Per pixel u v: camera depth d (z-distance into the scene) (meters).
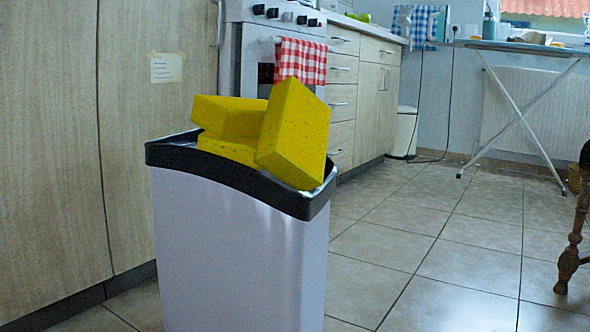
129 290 0.995
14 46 0.594
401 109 2.747
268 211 0.615
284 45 1.103
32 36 0.619
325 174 0.813
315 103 0.701
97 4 0.735
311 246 0.681
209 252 0.665
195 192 0.648
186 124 1.021
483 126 2.623
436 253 1.320
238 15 1.032
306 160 0.628
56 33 0.660
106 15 0.750
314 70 1.263
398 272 1.185
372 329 0.899
